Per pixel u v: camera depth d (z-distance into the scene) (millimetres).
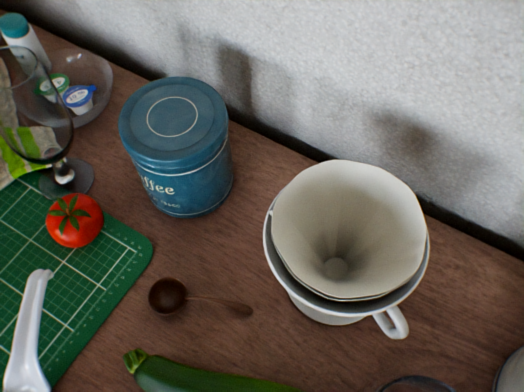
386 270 430
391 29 414
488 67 392
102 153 611
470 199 526
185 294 506
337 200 467
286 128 614
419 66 428
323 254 496
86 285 523
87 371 481
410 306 503
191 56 607
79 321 503
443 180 527
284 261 407
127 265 533
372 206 458
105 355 488
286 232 436
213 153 481
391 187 439
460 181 513
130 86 665
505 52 374
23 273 532
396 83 458
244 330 496
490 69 392
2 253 544
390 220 448
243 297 513
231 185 568
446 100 441
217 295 515
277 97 575
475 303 503
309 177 446
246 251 539
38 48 647
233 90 614
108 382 475
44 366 482
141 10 591
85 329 499
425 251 421
